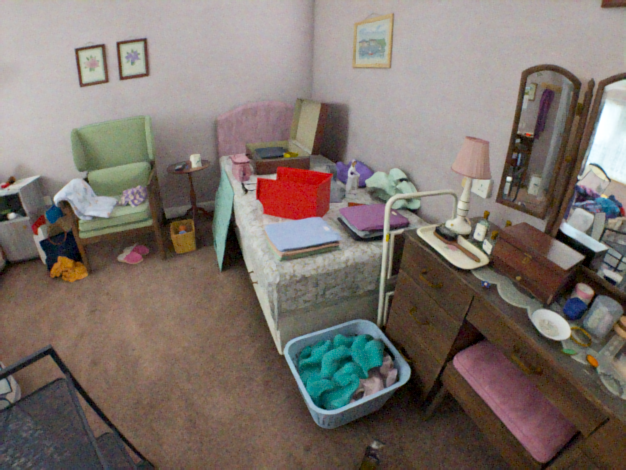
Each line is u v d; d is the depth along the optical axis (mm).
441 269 911
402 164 1705
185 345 1465
